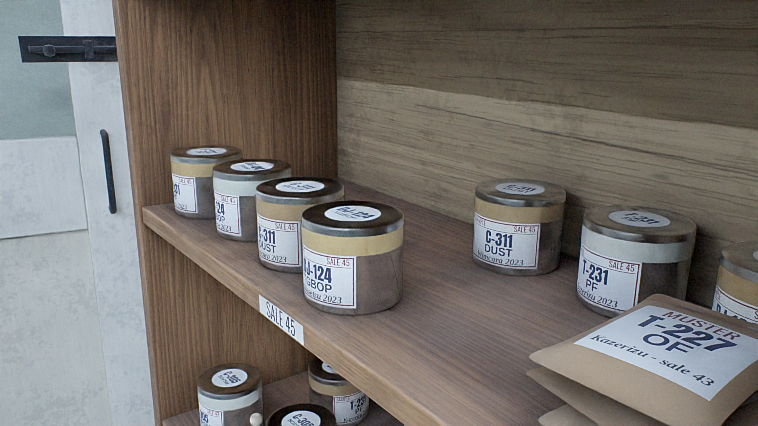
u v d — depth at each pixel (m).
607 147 0.552
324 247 0.467
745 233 0.472
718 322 0.343
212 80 0.771
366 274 0.470
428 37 0.711
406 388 0.384
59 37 1.038
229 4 0.762
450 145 0.710
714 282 0.496
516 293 0.520
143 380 1.245
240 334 0.874
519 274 0.555
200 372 0.852
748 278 0.388
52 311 1.150
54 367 1.176
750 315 0.390
